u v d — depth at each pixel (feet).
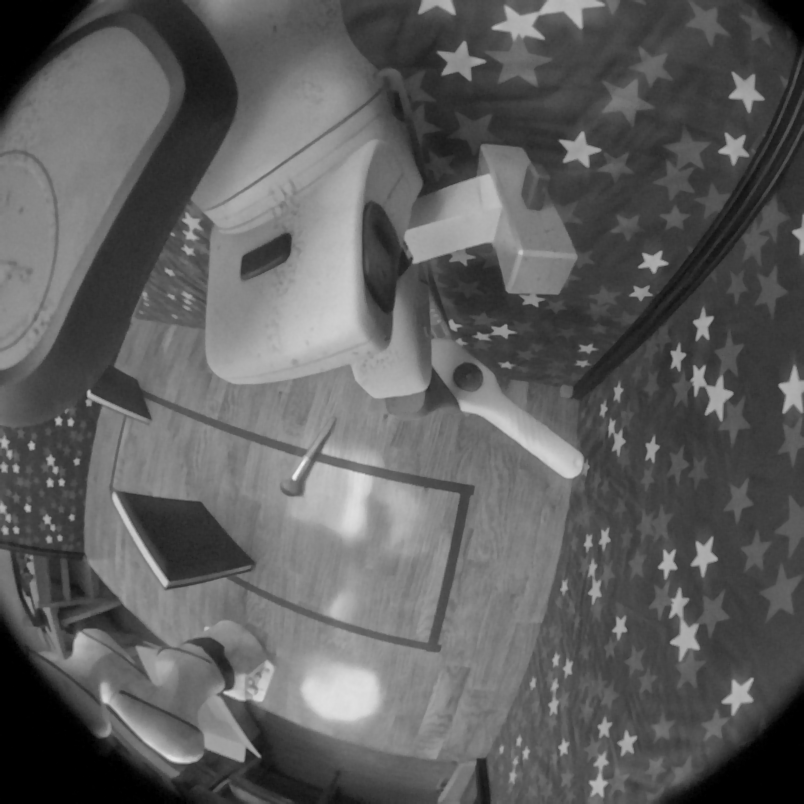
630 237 0.750
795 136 0.167
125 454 1.889
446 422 1.873
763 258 0.421
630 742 0.256
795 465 0.283
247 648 1.249
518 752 0.690
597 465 1.381
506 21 0.321
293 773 1.682
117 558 1.515
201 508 1.673
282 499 1.751
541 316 1.252
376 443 1.853
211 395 2.035
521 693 1.122
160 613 1.365
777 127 0.201
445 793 1.411
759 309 0.454
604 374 1.461
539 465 1.741
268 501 1.748
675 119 0.380
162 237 0.172
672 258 0.753
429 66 0.452
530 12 0.288
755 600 0.245
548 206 0.403
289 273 0.269
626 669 0.529
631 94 0.381
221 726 1.965
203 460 1.858
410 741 1.037
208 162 0.174
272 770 1.625
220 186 0.240
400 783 1.773
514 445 1.796
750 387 0.480
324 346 0.263
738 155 0.355
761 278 0.438
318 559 1.609
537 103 0.486
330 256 0.259
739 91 0.214
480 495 1.707
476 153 0.653
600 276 0.943
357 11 0.325
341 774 1.835
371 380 0.537
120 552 1.542
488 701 1.173
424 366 0.540
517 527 1.622
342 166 0.273
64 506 1.371
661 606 0.557
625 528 0.950
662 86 0.326
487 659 1.314
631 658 0.543
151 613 1.349
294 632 1.414
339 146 0.261
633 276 0.889
